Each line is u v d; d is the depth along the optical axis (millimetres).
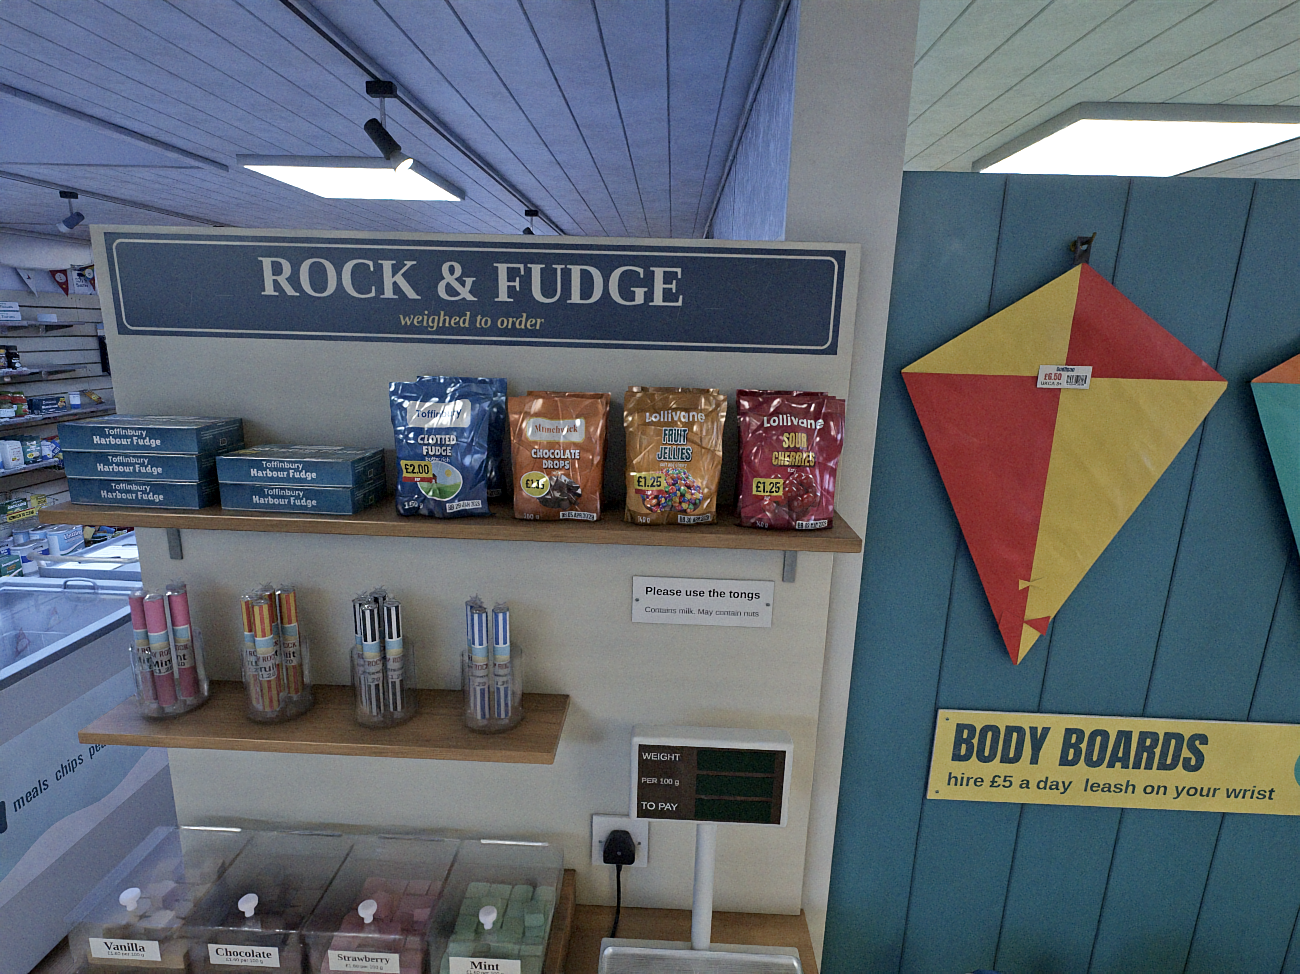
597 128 1927
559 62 1453
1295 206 917
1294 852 1138
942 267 950
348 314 924
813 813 1118
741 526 850
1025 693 1090
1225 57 1334
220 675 1054
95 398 5219
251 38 1373
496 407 912
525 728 949
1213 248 933
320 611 1024
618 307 910
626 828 1080
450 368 936
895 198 904
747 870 1102
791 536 820
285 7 1188
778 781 861
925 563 1047
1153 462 975
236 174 2684
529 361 930
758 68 1400
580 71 1501
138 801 2303
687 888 1113
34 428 4835
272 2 1214
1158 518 1019
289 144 2199
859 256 886
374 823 1105
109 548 2919
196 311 930
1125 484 981
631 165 2353
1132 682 1079
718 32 1285
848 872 1176
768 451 819
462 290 912
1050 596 1025
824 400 825
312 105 1792
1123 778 1109
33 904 1926
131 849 2280
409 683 1046
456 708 994
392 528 833
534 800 1086
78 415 5191
